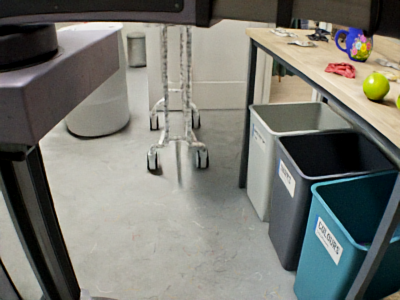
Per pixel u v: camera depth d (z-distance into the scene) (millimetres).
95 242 1528
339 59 1100
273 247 1524
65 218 1659
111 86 2263
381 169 1172
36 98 434
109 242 1533
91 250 1483
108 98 2284
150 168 2017
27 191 793
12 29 484
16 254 1418
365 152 1382
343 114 1627
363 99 778
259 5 346
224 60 2641
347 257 897
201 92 2745
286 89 3316
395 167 1184
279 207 1405
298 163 1456
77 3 393
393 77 920
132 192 1866
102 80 652
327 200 1132
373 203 1206
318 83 940
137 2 373
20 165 756
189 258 1466
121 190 1878
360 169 1422
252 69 1573
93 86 614
